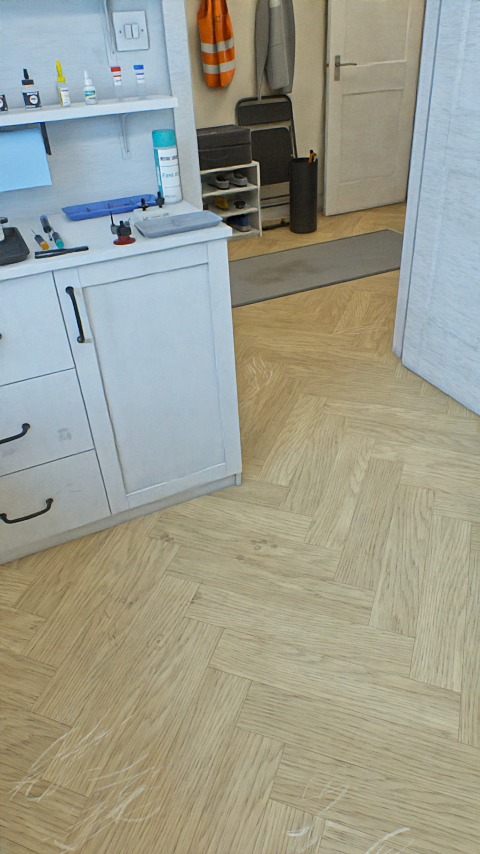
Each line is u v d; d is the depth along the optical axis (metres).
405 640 1.450
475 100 1.847
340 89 4.099
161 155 1.614
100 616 1.554
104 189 1.699
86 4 1.462
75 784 1.208
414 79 4.301
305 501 1.886
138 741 1.275
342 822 1.127
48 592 1.629
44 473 1.595
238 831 1.123
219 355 1.649
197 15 3.625
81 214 1.571
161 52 1.587
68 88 1.536
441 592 1.564
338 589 1.590
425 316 2.348
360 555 1.686
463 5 1.776
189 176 1.773
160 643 1.477
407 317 2.451
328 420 2.259
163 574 1.664
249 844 1.104
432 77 2.019
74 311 1.366
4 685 1.401
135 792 1.190
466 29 1.800
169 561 1.703
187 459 1.798
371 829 1.115
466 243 2.051
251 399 2.412
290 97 4.193
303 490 1.931
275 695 1.348
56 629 1.526
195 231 1.451
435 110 1.995
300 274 3.551
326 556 1.689
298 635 1.477
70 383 1.496
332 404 2.351
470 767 1.198
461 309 2.165
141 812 1.159
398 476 1.966
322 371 2.575
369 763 1.214
